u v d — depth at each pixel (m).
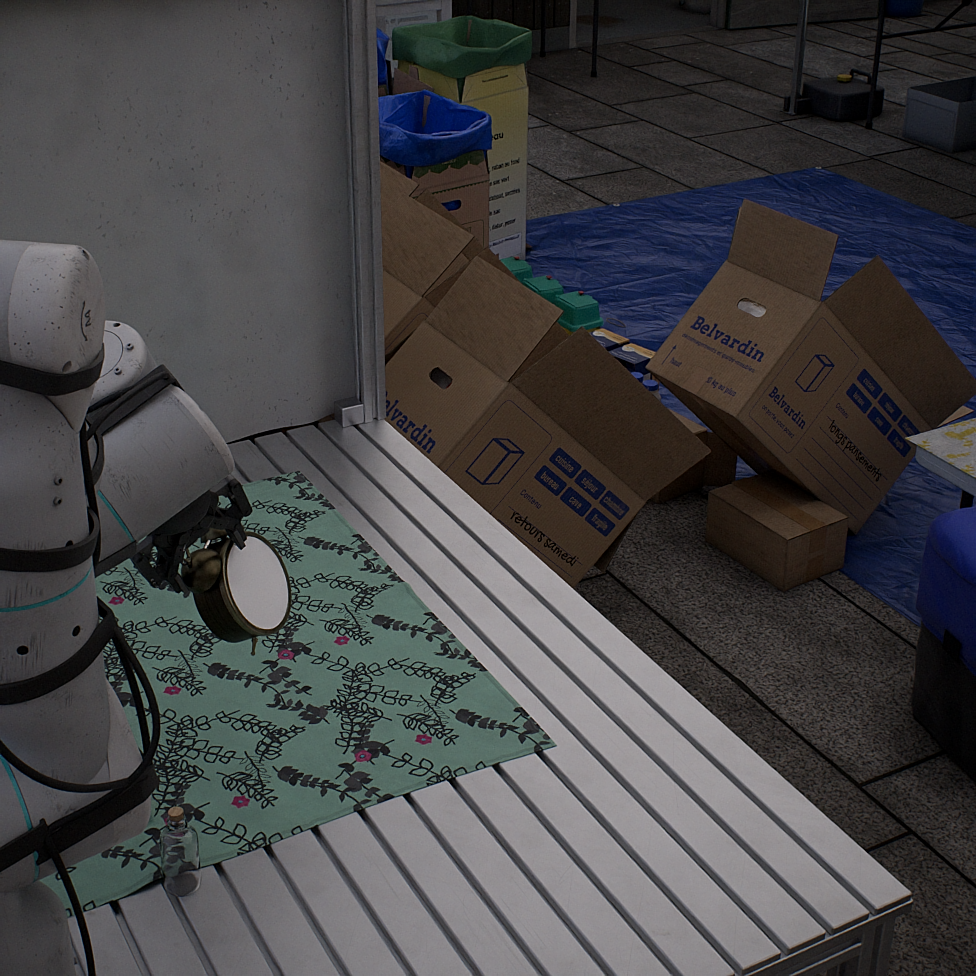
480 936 1.554
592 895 1.605
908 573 3.534
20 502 1.014
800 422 3.421
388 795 1.746
